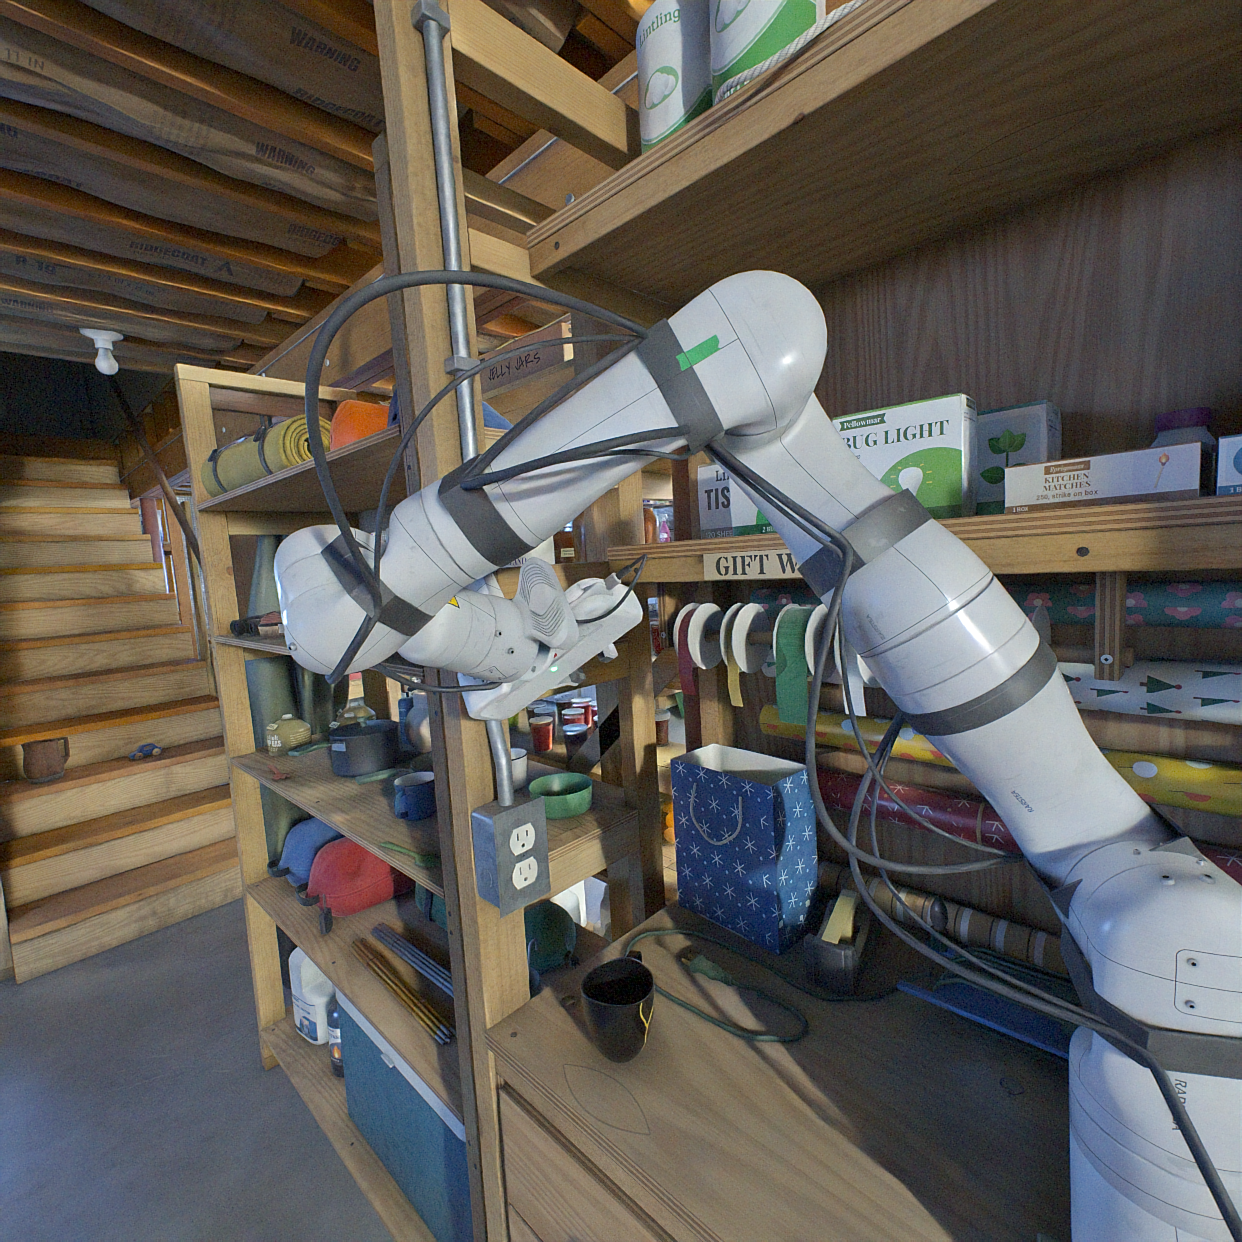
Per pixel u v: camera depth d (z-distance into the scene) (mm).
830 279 881
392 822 1221
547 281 766
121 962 2423
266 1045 1837
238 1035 1991
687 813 926
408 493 888
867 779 464
